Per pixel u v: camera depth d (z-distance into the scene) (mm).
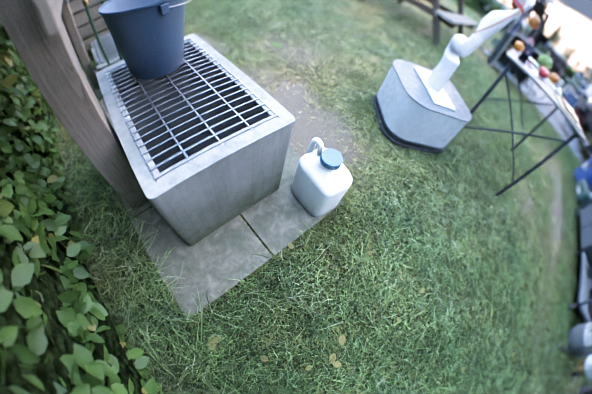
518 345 800
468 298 895
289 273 831
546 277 1011
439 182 1181
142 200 843
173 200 541
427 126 1087
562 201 1456
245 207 895
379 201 1044
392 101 1151
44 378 193
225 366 667
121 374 419
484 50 3086
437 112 993
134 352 541
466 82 1938
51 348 252
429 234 991
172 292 709
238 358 673
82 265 563
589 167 1561
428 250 973
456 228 1051
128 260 761
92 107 445
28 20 190
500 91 2131
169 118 603
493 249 1043
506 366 746
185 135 584
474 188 1220
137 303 693
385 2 2912
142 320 675
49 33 172
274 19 1818
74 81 363
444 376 722
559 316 896
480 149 1380
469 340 802
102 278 712
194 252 821
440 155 1258
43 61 272
